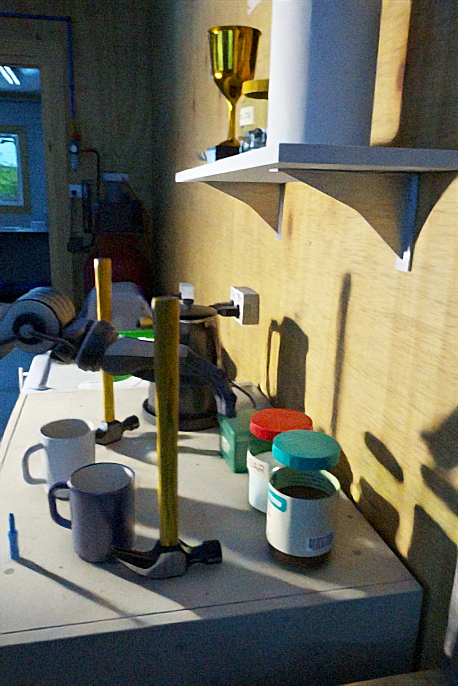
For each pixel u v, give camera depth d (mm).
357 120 596
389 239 655
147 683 589
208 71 1773
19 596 609
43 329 611
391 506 722
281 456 635
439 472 615
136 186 3679
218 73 990
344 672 643
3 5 3257
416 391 654
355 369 811
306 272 990
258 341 1312
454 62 564
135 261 3300
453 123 569
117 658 572
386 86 697
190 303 1050
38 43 3329
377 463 755
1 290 6573
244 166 616
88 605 598
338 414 876
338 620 620
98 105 3503
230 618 588
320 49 571
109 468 715
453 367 583
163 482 613
